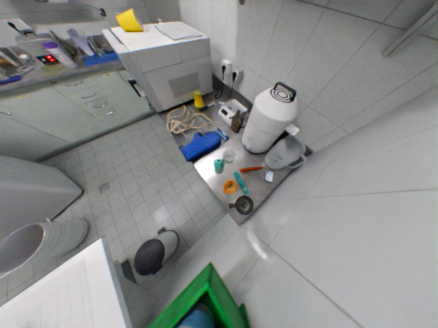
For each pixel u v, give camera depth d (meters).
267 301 0.156
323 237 0.177
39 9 0.961
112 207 1.256
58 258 1.007
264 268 0.213
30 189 0.905
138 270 0.777
